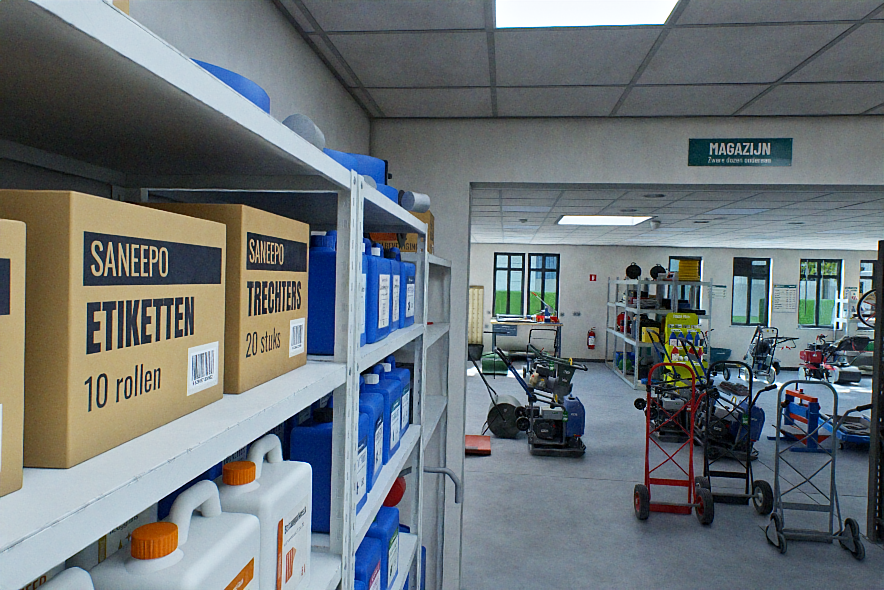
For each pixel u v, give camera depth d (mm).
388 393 1669
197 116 725
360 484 1314
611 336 13515
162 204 808
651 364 12565
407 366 2961
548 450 6180
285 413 798
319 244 1231
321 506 1218
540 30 2033
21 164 929
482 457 6082
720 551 4095
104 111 716
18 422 438
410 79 2566
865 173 2956
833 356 12051
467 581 3587
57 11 382
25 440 491
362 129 3046
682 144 3045
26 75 591
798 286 13069
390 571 1731
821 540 4302
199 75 555
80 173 1044
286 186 1130
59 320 486
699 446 6734
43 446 489
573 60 2301
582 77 2491
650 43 2128
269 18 1850
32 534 374
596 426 7527
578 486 5301
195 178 1149
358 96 2839
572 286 13585
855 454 6608
